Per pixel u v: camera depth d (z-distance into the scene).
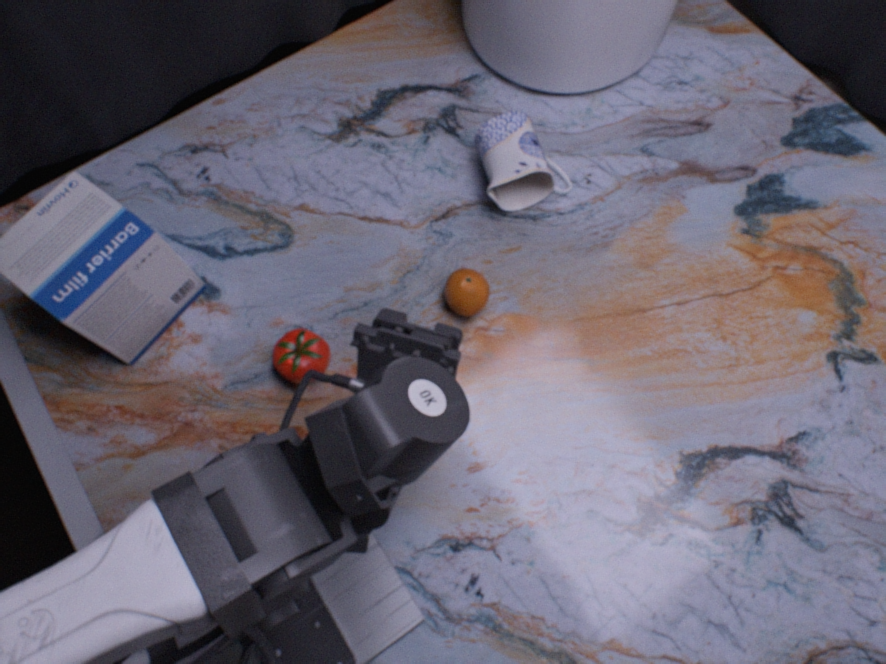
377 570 0.584
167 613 0.296
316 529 0.342
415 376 0.356
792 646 0.560
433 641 0.570
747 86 0.783
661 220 0.719
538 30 0.691
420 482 0.621
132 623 0.291
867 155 0.742
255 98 0.800
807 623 0.566
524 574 0.588
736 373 0.651
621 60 0.736
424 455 0.342
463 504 0.612
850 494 0.605
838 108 0.767
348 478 0.334
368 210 0.736
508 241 0.715
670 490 0.611
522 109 0.781
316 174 0.756
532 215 0.726
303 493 0.357
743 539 0.593
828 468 0.614
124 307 0.611
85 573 0.295
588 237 0.714
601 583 0.583
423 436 0.331
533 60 0.734
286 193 0.747
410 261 0.710
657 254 0.703
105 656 0.295
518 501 0.612
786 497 0.606
